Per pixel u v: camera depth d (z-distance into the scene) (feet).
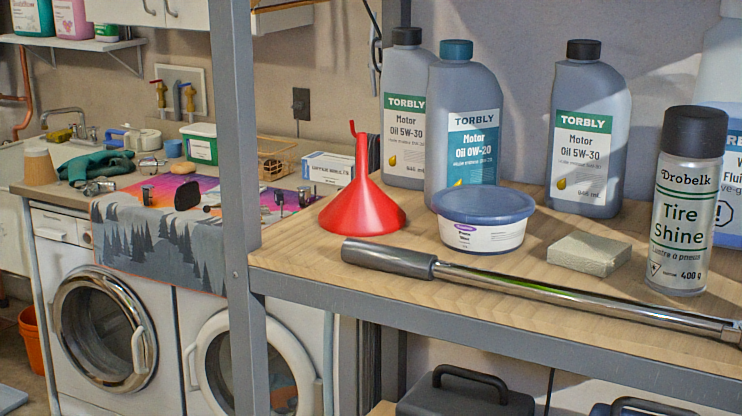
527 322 2.915
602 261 3.208
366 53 9.115
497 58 4.323
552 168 3.877
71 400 10.016
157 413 9.295
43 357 9.939
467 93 3.713
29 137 12.198
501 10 4.239
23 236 9.665
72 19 10.314
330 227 3.678
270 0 8.557
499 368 4.868
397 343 4.910
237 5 3.140
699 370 2.670
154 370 9.066
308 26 9.368
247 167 3.357
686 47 3.867
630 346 2.756
